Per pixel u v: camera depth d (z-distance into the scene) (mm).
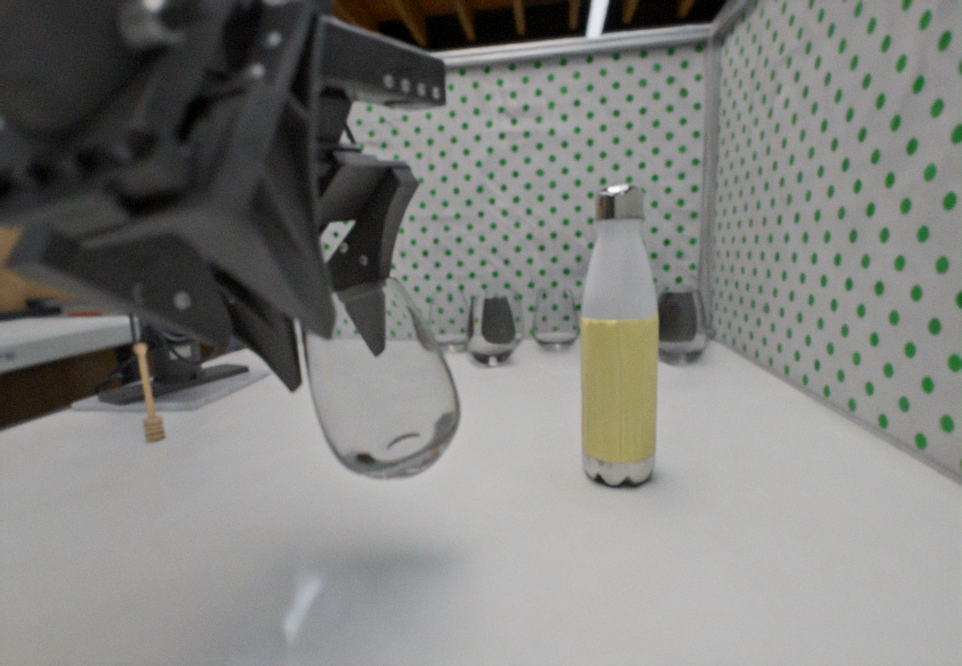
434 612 272
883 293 461
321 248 200
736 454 451
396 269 1056
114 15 134
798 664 228
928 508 350
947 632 242
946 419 390
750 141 759
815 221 577
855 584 278
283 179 182
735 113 818
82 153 136
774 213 682
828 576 285
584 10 3648
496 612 269
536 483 414
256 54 170
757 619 256
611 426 388
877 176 467
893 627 247
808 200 592
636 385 379
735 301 834
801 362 616
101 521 385
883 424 465
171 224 139
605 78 930
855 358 506
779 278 671
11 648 260
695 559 306
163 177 132
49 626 275
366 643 252
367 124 1009
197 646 255
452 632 257
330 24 217
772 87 681
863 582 279
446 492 405
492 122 973
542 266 1010
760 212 728
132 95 135
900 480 390
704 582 285
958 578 279
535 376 752
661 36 891
